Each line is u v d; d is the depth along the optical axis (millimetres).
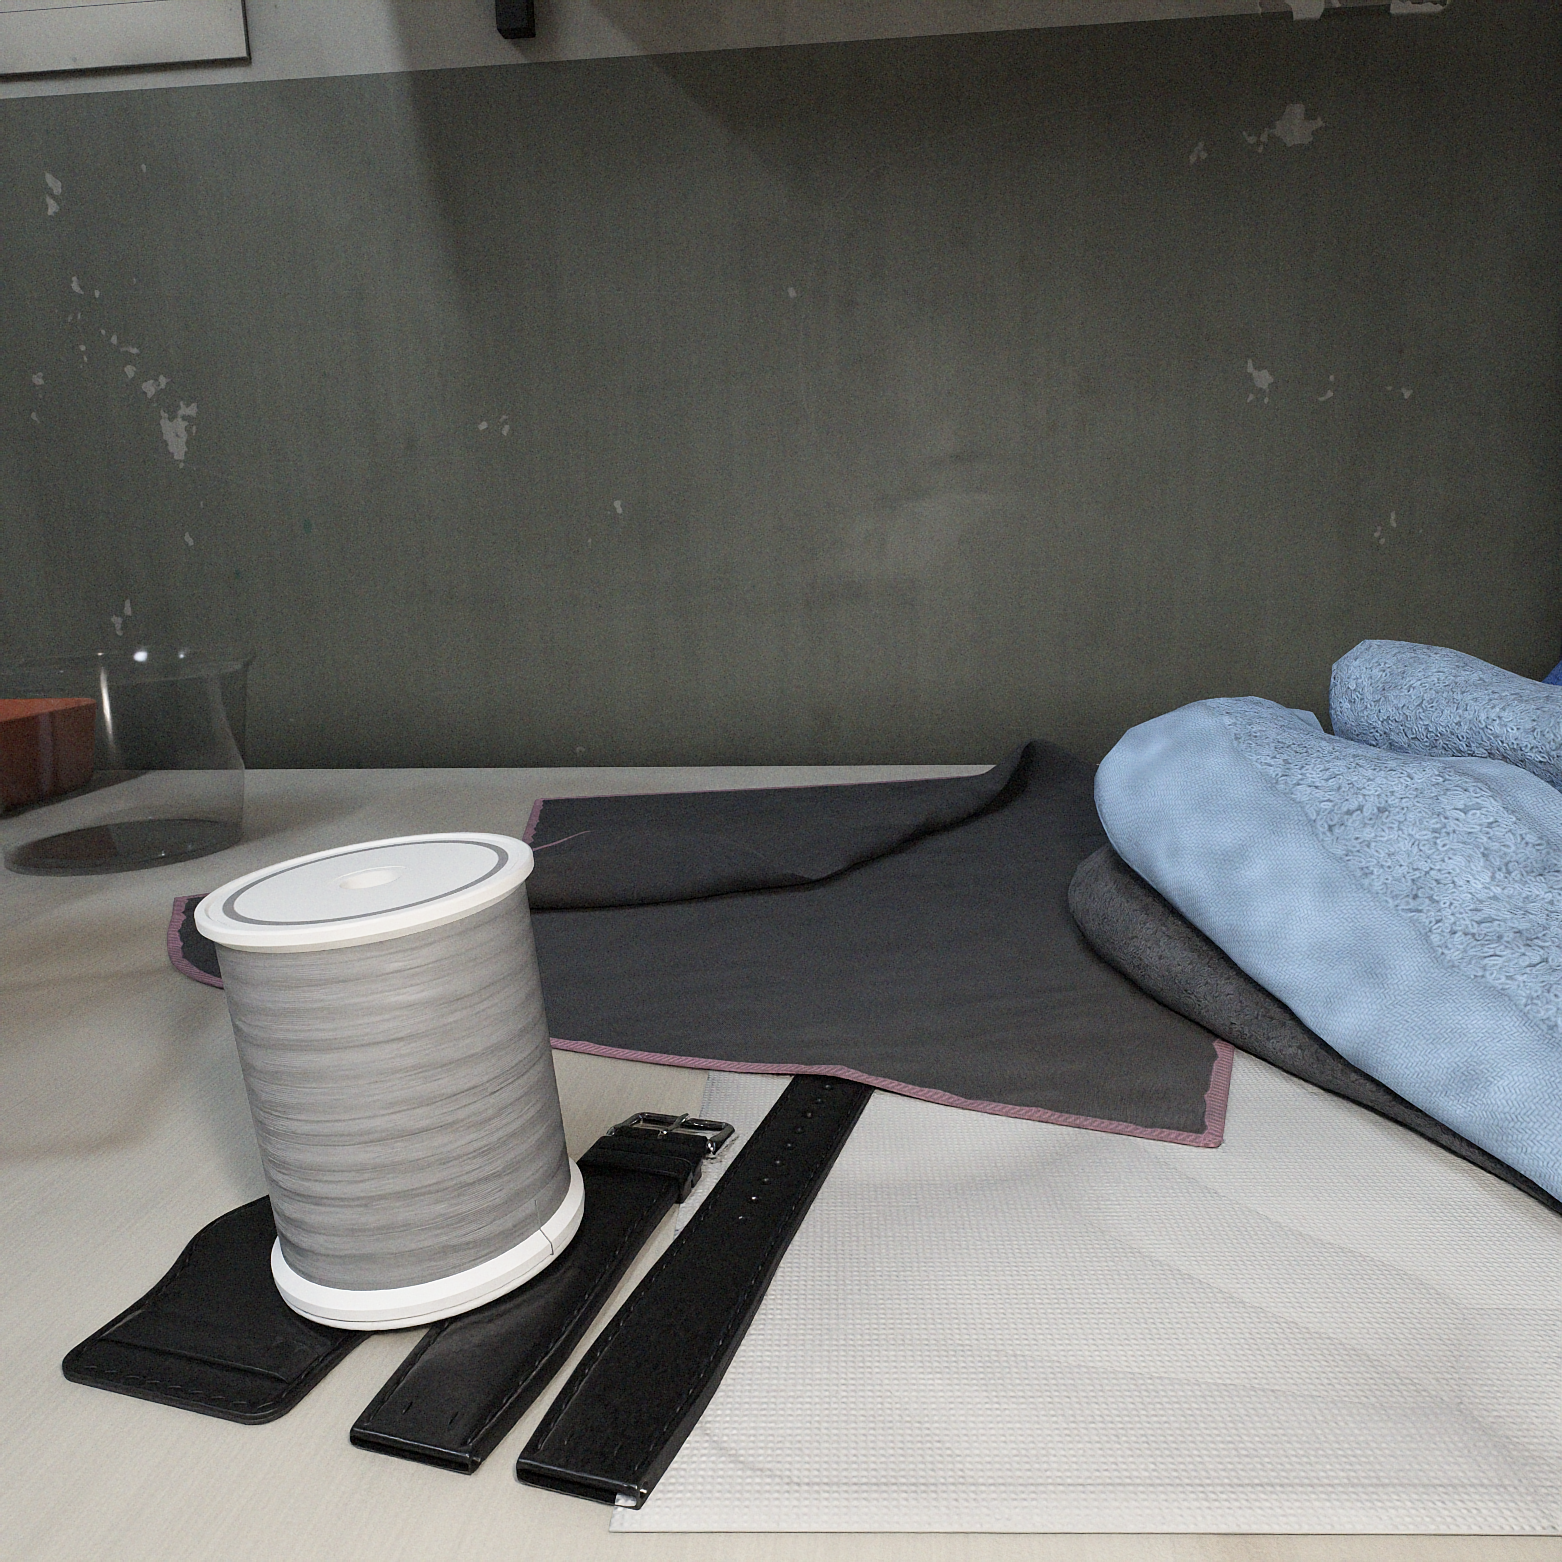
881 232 592
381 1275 176
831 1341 176
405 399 632
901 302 598
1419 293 574
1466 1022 209
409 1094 171
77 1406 168
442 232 613
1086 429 601
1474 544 594
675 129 592
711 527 629
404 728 668
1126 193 578
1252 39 559
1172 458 600
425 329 623
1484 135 558
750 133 589
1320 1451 153
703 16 581
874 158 586
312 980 166
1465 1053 206
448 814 538
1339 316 579
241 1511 148
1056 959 329
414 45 596
